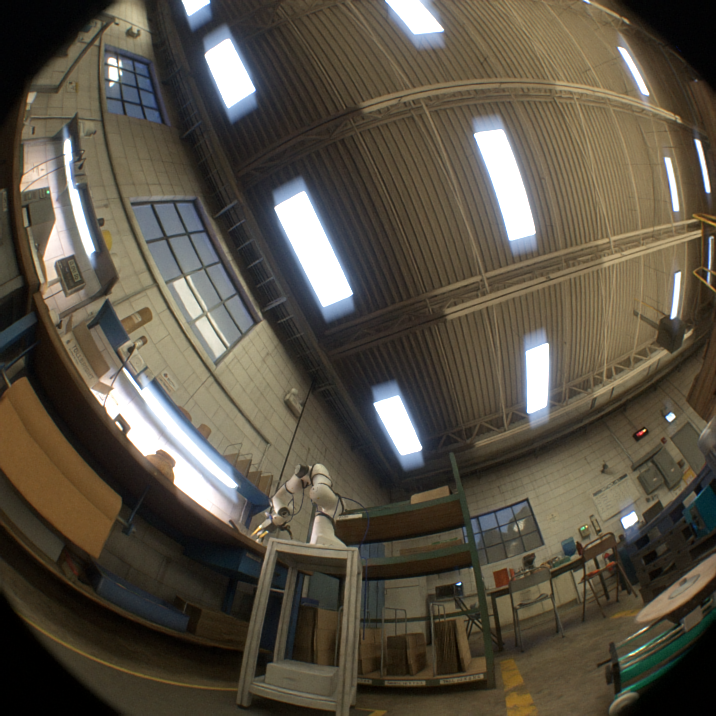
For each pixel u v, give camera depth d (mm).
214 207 2639
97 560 465
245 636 721
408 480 5646
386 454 6454
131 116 998
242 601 1206
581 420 4637
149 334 1487
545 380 3945
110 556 563
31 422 256
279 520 1480
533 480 4403
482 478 5109
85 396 495
